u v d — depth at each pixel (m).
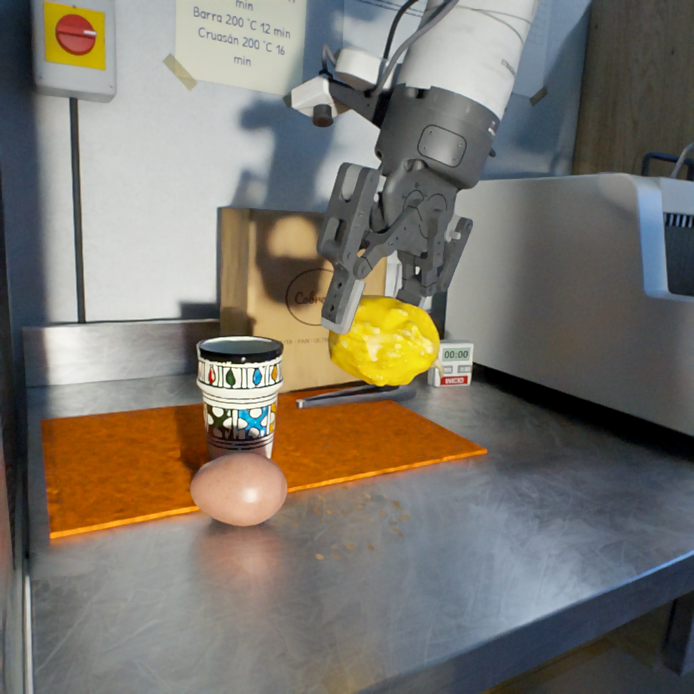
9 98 0.754
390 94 0.398
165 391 0.808
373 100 0.407
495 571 0.418
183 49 0.846
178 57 0.845
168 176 0.875
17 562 0.460
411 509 0.506
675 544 0.466
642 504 0.535
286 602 0.372
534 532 0.476
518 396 0.874
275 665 0.318
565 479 0.583
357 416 0.731
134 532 0.445
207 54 0.864
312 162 0.985
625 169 1.177
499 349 0.939
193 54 0.855
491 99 0.353
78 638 0.329
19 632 0.409
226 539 0.443
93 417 0.677
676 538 0.476
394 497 0.527
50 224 0.810
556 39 1.197
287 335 0.807
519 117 1.190
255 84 0.909
